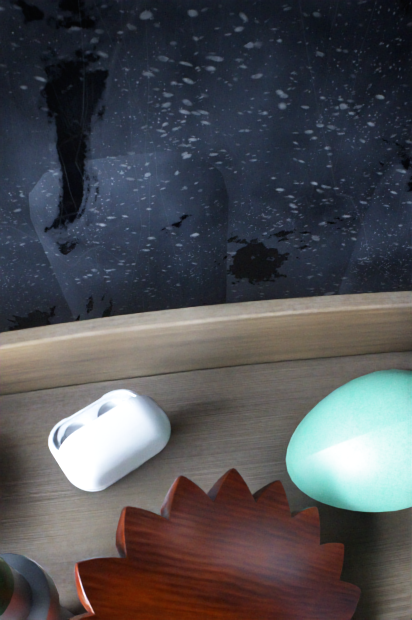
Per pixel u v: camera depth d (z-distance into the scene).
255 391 0.252
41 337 0.228
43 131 0.182
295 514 0.167
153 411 0.180
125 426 0.175
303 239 0.268
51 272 0.266
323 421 0.186
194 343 0.243
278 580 0.157
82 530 0.213
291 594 0.159
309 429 0.190
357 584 0.198
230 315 0.232
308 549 0.167
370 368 0.259
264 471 0.227
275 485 0.163
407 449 0.170
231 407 0.246
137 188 0.215
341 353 0.263
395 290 0.319
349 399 0.183
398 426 0.170
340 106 0.188
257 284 0.304
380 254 0.281
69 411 0.247
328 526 0.212
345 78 0.176
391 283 0.311
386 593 0.196
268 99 0.182
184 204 0.229
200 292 0.300
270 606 0.153
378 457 0.173
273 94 0.180
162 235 0.248
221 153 0.206
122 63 0.161
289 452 0.199
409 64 0.172
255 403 0.248
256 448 0.234
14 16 0.143
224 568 0.145
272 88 0.177
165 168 0.208
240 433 0.238
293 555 0.163
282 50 0.163
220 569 0.144
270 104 0.184
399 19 0.157
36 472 0.229
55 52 0.154
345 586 0.176
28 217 0.225
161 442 0.184
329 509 0.216
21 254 0.248
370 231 0.263
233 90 0.177
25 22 0.145
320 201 0.241
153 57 0.160
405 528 0.211
